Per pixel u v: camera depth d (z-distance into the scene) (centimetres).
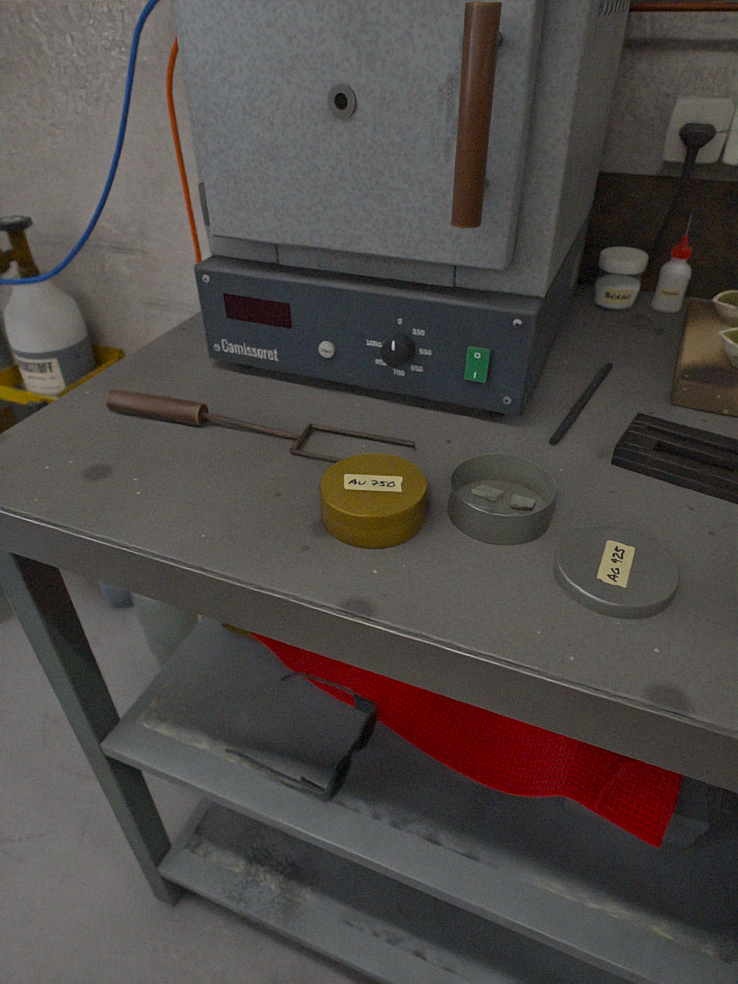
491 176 48.6
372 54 47.0
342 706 82.9
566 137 48.3
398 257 54.9
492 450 57.8
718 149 74.4
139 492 53.0
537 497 51.9
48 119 110.4
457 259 53.1
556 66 46.0
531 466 51.6
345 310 60.1
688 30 72.9
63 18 99.4
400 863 67.7
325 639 44.6
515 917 63.7
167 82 92.1
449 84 46.2
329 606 43.0
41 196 120.1
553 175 50.0
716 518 50.0
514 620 41.8
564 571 43.8
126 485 53.8
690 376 62.6
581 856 68.2
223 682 85.9
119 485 53.8
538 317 54.8
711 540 48.0
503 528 46.7
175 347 75.5
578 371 70.1
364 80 48.1
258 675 86.8
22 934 106.3
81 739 80.0
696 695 37.3
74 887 111.9
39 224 124.1
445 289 57.8
